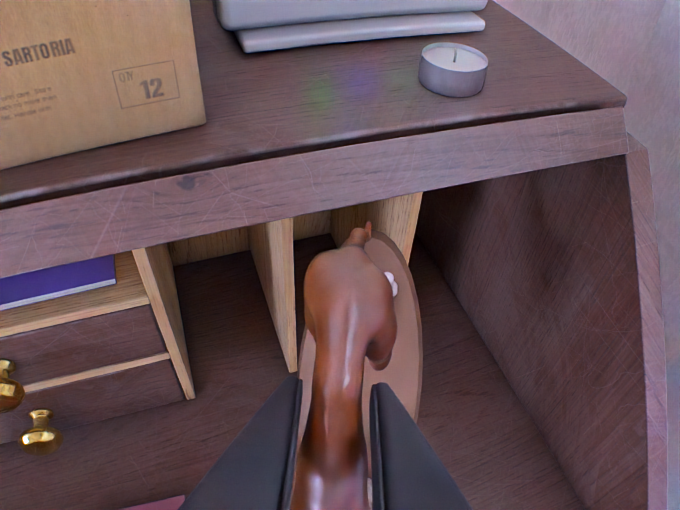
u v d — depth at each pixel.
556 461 0.421
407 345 0.246
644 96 0.650
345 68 0.300
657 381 0.313
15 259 0.202
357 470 0.142
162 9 0.203
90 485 0.390
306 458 0.142
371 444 0.145
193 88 0.234
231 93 0.274
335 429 0.139
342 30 0.315
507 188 0.415
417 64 0.308
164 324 0.367
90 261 0.353
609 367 0.340
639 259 0.299
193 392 0.443
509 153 0.263
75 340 0.347
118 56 0.209
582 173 0.329
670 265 0.670
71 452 0.407
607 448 0.356
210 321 0.509
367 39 0.323
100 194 0.210
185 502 0.113
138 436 0.422
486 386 0.471
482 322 0.503
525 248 0.409
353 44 0.324
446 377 0.476
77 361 0.363
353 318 0.141
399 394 0.242
